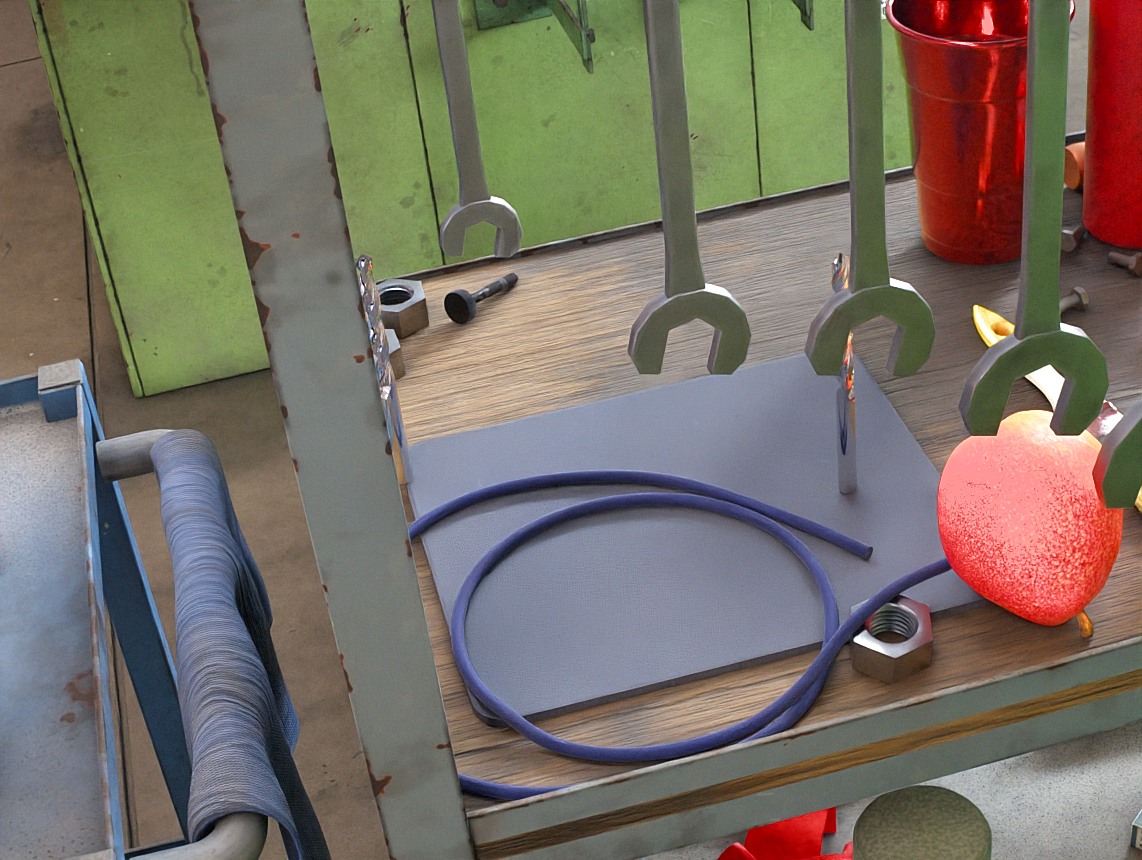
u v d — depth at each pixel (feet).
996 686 2.325
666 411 2.913
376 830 6.064
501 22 7.691
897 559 2.574
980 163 3.040
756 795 2.329
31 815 2.467
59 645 2.745
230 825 2.459
